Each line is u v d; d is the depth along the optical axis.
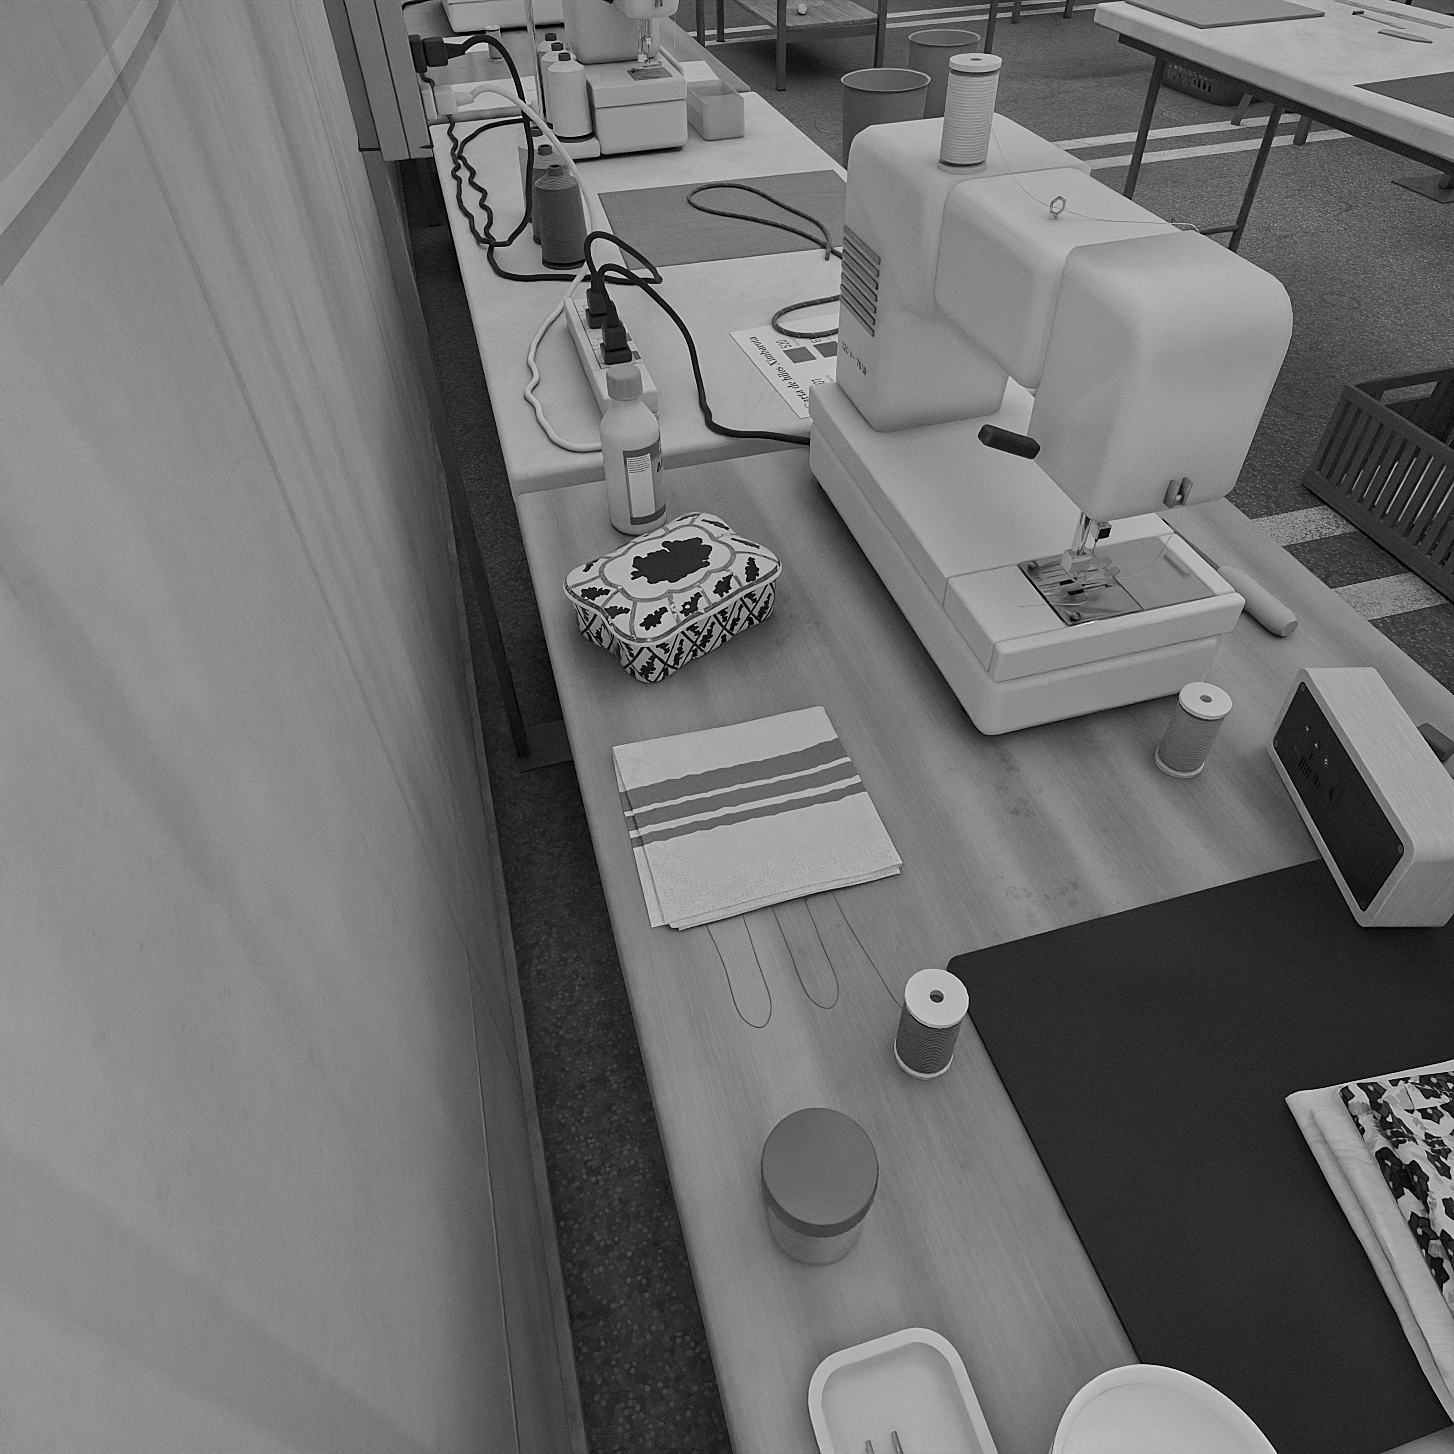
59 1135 0.232
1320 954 0.543
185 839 0.347
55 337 0.328
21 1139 0.218
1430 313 2.782
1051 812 0.622
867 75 3.348
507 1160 0.972
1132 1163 0.468
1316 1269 0.435
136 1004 0.284
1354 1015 0.518
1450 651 1.805
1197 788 0.632
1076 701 0.649
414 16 2.383
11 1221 0.208
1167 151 3.835
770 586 0.738
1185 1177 0.463
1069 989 0.532
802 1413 0.406
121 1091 0.265
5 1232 0.205
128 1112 0.266
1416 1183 0.435
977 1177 0.469
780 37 4.452
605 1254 1.134
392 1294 0.478
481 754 1.650
